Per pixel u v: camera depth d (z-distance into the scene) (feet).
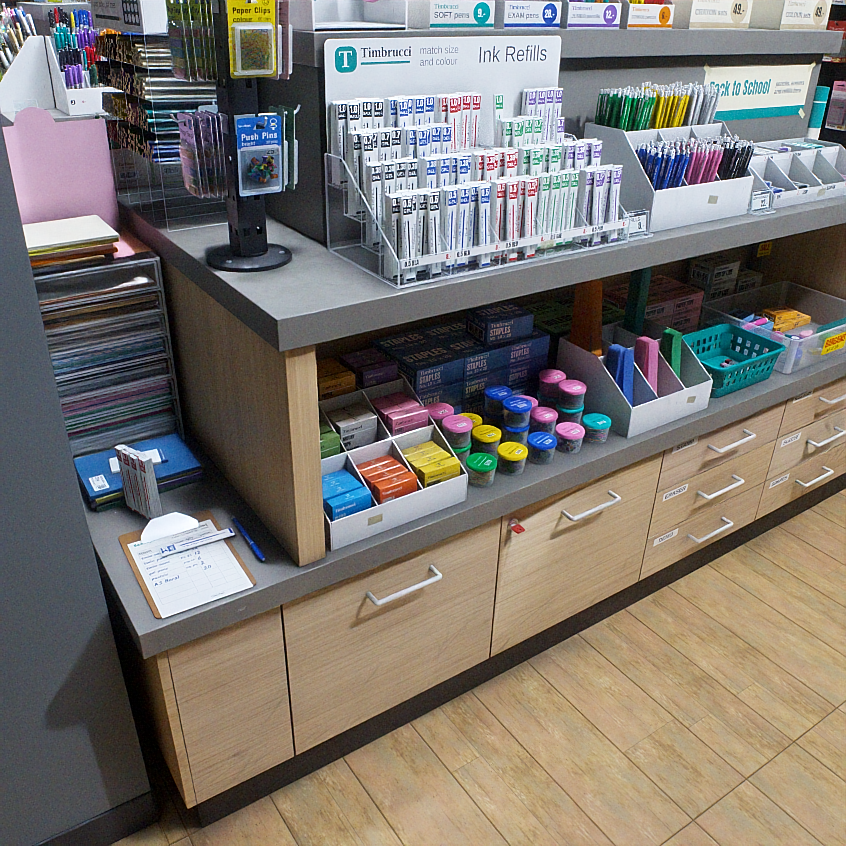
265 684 4.621
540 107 4.807
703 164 4.987
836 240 7.350
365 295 3.876
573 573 5.987
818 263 7.559
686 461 6.240
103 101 5.206
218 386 4.746
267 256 4.269
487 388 5.642
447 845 4.896
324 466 4.670
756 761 5.465
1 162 3.021
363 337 5.856
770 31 5.841
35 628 3.944
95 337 4.952
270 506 4.505
